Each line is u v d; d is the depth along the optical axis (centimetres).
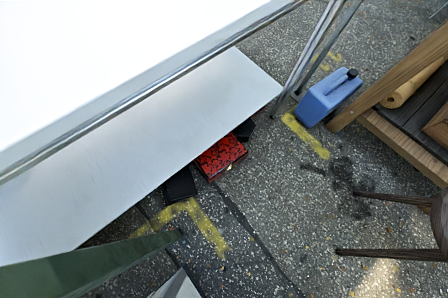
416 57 62.2
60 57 24.5
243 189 96.0
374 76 127.1
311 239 87.7
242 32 33.8
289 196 95.1
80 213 68.8
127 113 85.6
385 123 87.4
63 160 76.5
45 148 24.5
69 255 19.4
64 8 28.3
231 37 33.1
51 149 24.6
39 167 75.1
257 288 79.9
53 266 17.0
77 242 65.2
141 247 36.2
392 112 87.5
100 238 86.1
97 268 21.8
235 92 91.4
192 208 91.9
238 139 102.3
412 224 91.1
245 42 137.3
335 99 90.3
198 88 91.9
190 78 94.2
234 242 86.5
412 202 67.3
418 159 80.7
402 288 81.0
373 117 88.5
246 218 90.6
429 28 147.5
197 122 84.6
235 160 92.3
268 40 138.6
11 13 27.6
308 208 93.0
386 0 160.4
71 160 76.5
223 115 86.3
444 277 82.9
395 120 85.9
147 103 88.0
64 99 22.0
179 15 28.2
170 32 26.7
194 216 90.5
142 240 38.9
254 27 34.4
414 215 92.8
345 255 81.2
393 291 80.5
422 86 93.9
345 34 142.8
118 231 87.3
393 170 101.6
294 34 141.7
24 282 14.0
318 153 104.5
